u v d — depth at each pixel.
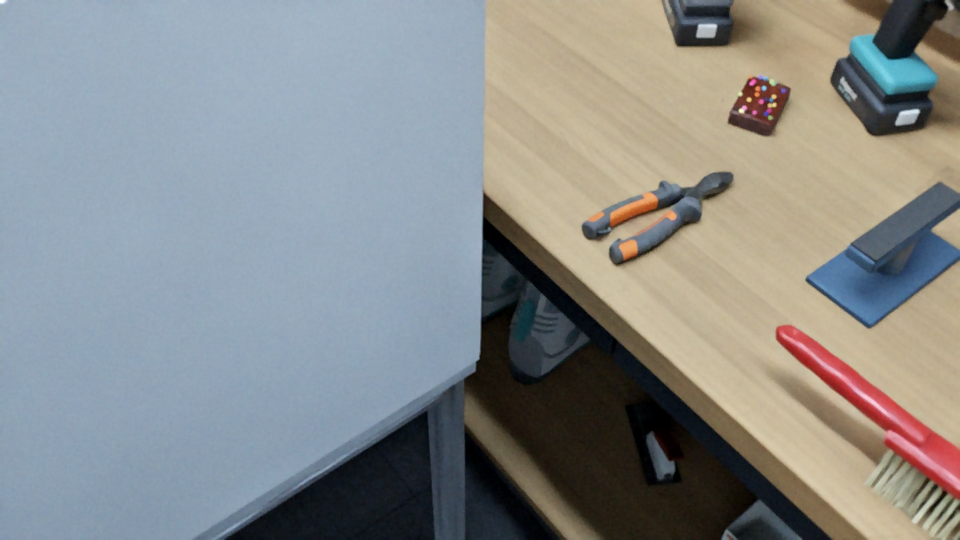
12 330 0.618
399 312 0.901
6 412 0.657
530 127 1.078
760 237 0.963
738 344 0.866
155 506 0.837
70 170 0.572
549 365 1.621
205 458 0.842
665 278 0.921
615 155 1.047
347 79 0.674
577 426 1.598
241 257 0.715
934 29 1.237
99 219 0.608
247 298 0.748
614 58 1.176
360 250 0.804
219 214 0.673
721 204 0.996
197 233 0.671
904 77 1.036
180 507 0.863
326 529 1.694
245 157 0.657
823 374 0.762
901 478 0.771
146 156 0.602
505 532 1.697
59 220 0.589
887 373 0.846
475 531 1.698
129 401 0.732
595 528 1.469
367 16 0.650
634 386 1.658
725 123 1.091
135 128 0.584
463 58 0.740
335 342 0.862
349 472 1.775
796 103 1.120
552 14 1.243
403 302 0.895
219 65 0.596
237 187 0.669
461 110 0.777
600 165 1.035
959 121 1.103
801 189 1.015
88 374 0.686
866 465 0.780
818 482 0.768
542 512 1.488
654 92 1.129
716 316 0.888
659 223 0.944
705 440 0.980
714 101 1.119
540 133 1.071
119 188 0.604
